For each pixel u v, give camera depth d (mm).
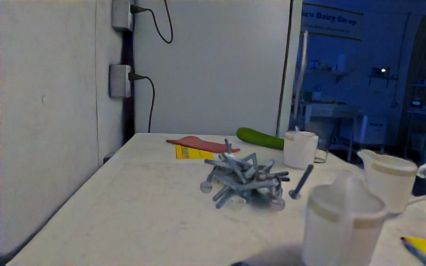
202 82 1010
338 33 3918
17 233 369
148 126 1025
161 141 766
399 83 4223
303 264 251
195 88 1012
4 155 339
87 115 676
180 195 396
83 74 636
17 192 370
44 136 458
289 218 345
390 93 4242
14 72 353
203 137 861
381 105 4269
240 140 845
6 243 348
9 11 338
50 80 470
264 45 1006
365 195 245
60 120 523
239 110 1051
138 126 1021
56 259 232
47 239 263
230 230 308
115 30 909
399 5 3907
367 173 381
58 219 307
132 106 1257
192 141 738
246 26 983
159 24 949
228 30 980
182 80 1001
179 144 714
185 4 944
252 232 306
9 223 351
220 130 1060
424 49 4138
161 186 427
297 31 1008
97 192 394
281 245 283
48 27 441
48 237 267
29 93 399
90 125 701
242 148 733
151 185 429
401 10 3939
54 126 497
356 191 258
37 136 433
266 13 981
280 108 1074
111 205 353
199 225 314
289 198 409
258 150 720
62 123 533
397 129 4406
